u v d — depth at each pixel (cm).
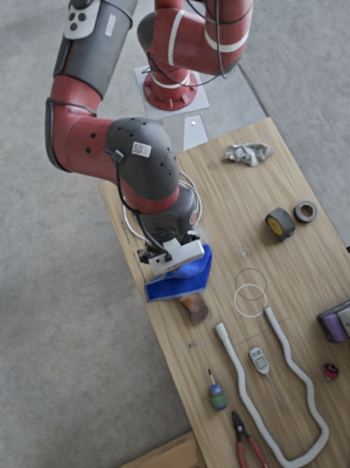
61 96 46.4
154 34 86.5
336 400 78.2
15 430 144.7
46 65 195.9
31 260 164.7
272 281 85.6
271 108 189.5
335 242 88.6
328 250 87.9
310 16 207.8
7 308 158.4
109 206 90.7
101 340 154.9
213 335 81.9
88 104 49.0
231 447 75.4
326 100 191.3
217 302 84.1
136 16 206.4
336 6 210.2
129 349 154.0
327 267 86.7
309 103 190.7
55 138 45.7
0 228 169.0
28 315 157.7
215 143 96.2
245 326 82.5
